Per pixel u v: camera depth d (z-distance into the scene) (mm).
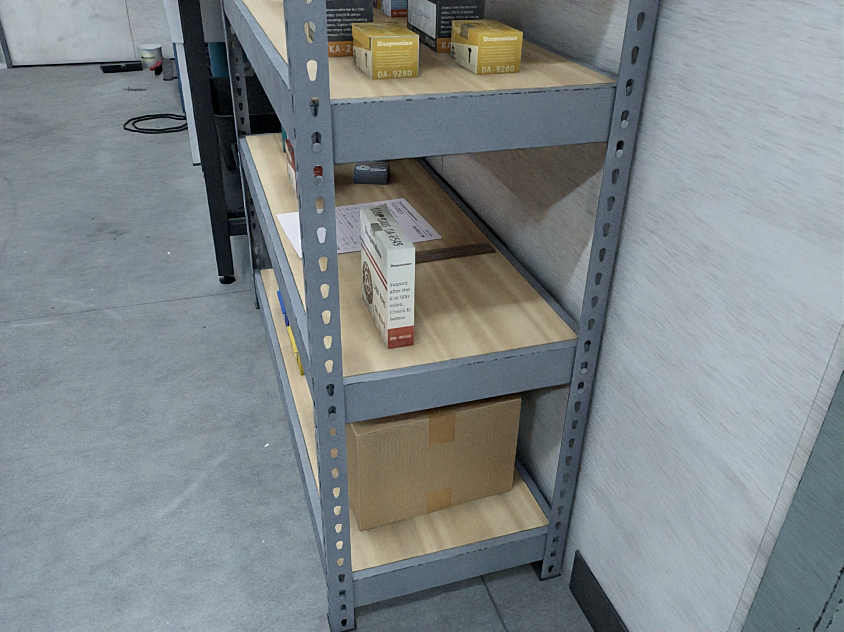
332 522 1097
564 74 928
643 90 890
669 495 976
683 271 879
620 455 1087
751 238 761
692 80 815
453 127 842
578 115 884
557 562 1326
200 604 1277
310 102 788
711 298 836
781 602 777
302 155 799
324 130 793
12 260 2397
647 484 1025
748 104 739
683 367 906
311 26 1070
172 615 1257
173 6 2882
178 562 1354
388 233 1021
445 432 1227
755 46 719
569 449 1180
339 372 961
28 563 1345
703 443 889
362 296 1181
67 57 4845
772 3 691
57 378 1841
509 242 1377
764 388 774
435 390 1034
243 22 1281
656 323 949
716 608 910
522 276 1260
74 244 2510
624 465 1080
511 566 1296
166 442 1641
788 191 704
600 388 1117
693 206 844
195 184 3026
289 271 1260
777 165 713
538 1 1134
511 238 1365
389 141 826
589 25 1003
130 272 2342
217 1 2920
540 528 1290
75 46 4827
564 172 1131
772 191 724
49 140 3486
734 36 744
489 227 1464
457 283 1233
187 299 2200
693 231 850
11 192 2907
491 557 1265
